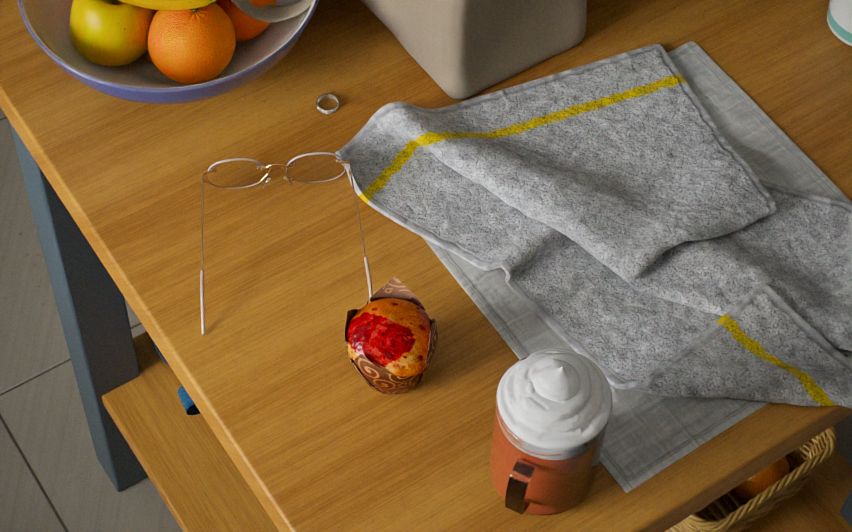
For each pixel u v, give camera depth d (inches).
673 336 54.34
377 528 50.50
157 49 57.29
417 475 51.56
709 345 54.05
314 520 50.60
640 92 60.34
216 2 59.20
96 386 81.43
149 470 80.05
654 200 57.15
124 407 81.96
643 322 54.55
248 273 55.69
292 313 54.83
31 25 57.34
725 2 63.28
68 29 59.70
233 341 54.16
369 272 54.65
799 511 79.58
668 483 51.60
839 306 54.67
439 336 54.46
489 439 52.33
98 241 56.43
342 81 60.56
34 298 97.22
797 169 58.69
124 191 57.50
